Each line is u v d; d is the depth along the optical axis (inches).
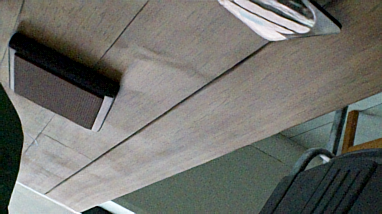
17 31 22.05
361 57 14.76
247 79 18.05
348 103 16.84
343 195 70.06
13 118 5.09
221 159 135.99
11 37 22.07
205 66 18.44
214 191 135.13
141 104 23.09
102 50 20.47
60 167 36.81
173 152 26.18
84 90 22.31
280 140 138.12
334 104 17.19
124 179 33.13
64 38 20.90
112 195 37.39
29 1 19.59
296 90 17.41
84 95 22.73
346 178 71.42
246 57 17.17
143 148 27.38
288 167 138.47
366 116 116.39
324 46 15.01
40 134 32.43
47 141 33.03
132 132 26.17
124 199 131.66
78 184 38.65
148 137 25.88
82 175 36.23
